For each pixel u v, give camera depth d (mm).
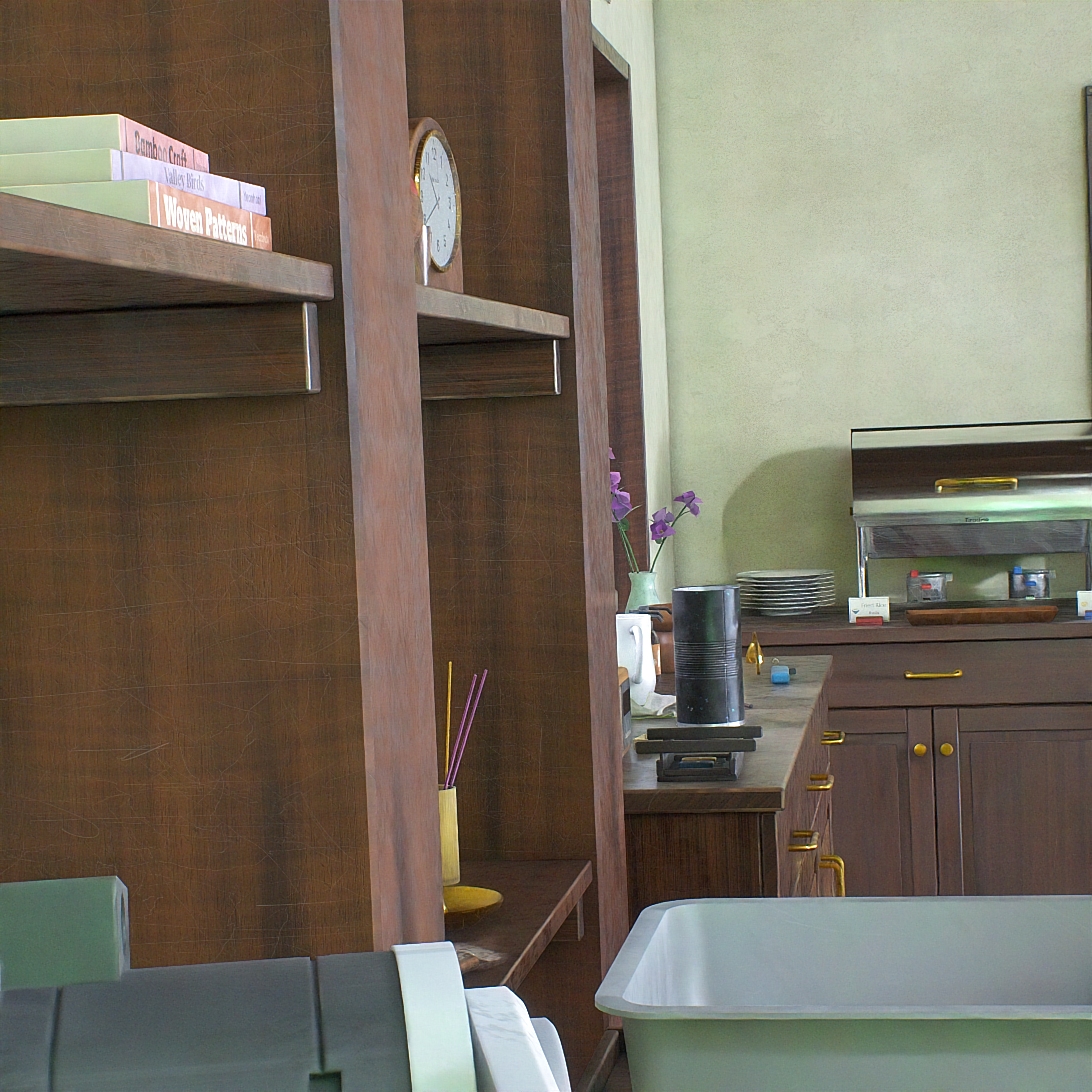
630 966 1655
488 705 2633
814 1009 1518
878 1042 1523
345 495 1574
